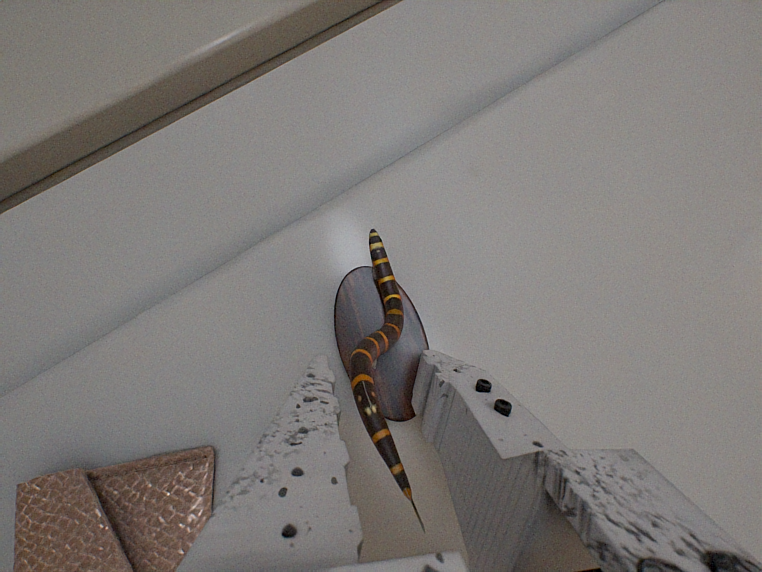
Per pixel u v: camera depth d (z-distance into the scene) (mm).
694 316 141
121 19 194
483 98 185
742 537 125
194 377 134
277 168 176
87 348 138
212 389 134
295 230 148
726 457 130
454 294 142
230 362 136
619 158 156
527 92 163
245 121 181
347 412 132
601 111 161
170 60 189
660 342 139
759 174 155
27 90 184
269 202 172
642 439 131
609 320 141
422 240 147
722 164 156
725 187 154
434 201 151
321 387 81
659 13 174
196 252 166
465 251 146
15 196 199
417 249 146
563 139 158
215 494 126
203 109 182
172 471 123
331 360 136
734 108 162
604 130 159
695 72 166
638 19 174
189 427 131
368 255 145
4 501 125
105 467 123
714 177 155
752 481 128
